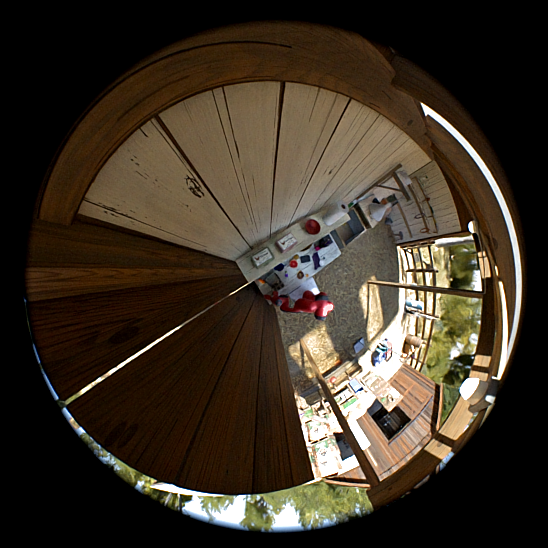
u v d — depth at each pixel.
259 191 0.262
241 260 0.729
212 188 0.163
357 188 0.658
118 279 0.071
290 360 2.159
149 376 0.066
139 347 0.080
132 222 0.083
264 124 0.082
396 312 2.576
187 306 0.261
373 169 0.372
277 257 0.753
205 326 0.286
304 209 0.615
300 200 0.461
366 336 2.400
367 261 2.316
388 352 2.277
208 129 0.058
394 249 2.479
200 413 0.086
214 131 0.064
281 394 0.335
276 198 0.345
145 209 0.090
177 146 0.055
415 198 1.177
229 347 0.322
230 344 0.339
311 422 2.196
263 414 0.184
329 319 2.224
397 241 2.400
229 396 0.168
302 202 0.494
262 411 0.193
